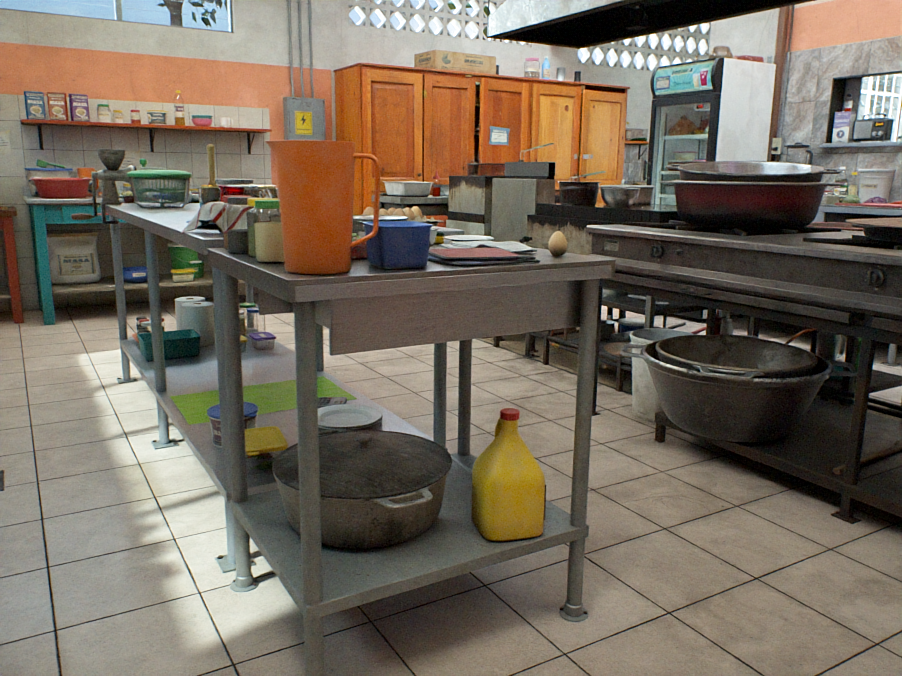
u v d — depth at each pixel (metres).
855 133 5.038
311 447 1.382
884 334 2.201
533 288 1.632
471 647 1.711
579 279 1.614
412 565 1.599
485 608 1.866
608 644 1.728
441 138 6.592
